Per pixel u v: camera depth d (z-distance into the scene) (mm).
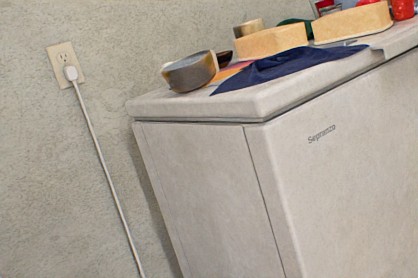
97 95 1338
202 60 1090
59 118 1277
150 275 1454
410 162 1172
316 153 971
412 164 1178
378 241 1104
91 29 1322
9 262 1212
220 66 1375
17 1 1205
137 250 1426
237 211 1061
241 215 1054
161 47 1454
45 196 1261
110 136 1364
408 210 1173
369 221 1082
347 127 1026
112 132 1367
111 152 1367
